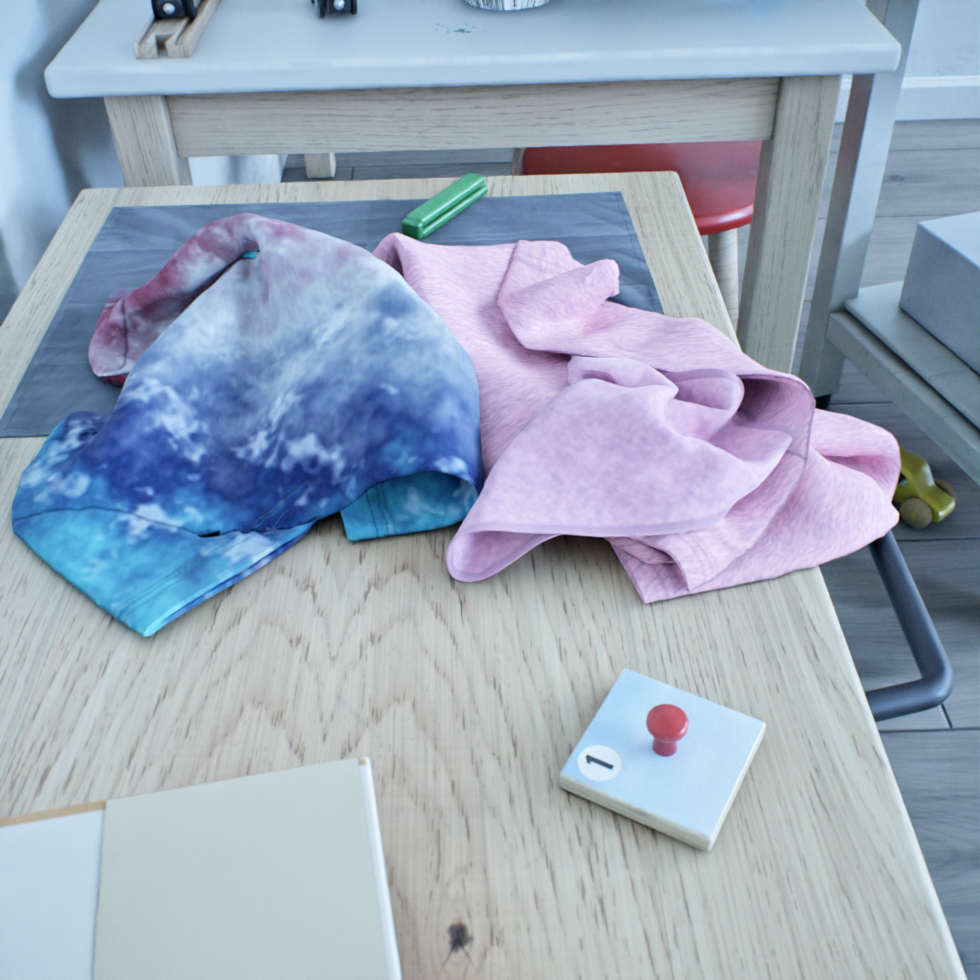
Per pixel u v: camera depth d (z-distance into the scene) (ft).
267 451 1.755
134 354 2.017
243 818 1.001
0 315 2.640
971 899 2.842
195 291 2.046
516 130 2.930
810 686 1.426
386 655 1.483
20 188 2.778
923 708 1.437
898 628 3.557
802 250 3.125
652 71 2.710
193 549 1.624
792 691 1.421
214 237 1.982
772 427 1.699
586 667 1.459
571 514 1.573
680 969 1.146
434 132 2.930
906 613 1.546
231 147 2.945
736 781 1.285
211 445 1.784
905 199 5.875
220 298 1.943
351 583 1.589
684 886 1.217
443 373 1.707
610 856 1.247
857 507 1.643
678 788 1.278
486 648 1.489
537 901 1.208
